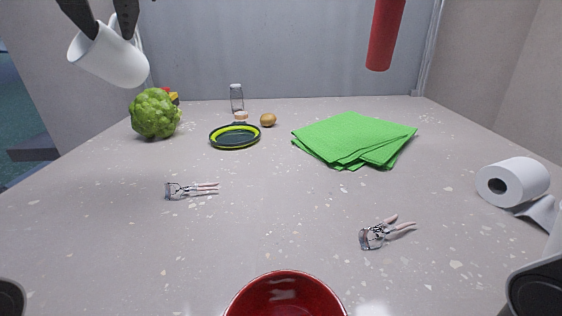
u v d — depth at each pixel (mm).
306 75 1043
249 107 972
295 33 967
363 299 286
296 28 959
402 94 1094
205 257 343
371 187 483
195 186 498
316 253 346
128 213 428
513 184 393
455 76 1234
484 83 1256
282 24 950
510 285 177
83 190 492
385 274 314
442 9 910
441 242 358
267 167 559
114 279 315
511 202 400
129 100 1225
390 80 1064
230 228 392
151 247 361
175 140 703
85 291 300
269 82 1052
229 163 579
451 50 1174
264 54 1000
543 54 1086
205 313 275
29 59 1115
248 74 1033
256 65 1021
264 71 1031
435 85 1252
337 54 1005
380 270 320
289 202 447
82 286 306
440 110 895
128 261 339
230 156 610
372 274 315
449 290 293
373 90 1080
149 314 275
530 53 1145
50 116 1245
